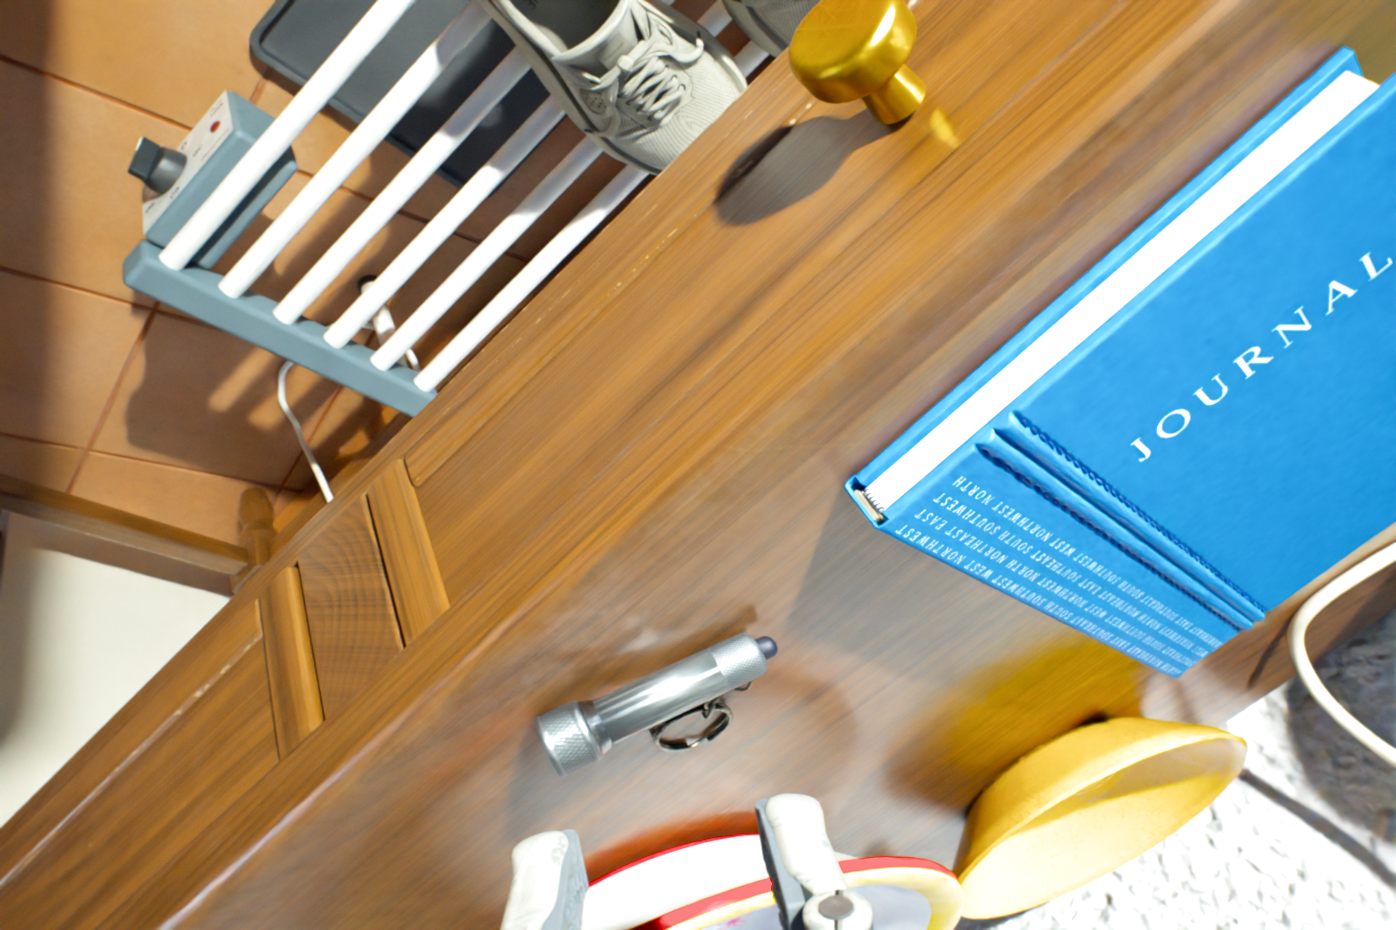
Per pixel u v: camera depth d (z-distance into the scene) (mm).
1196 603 351
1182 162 225
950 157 228
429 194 1025
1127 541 297
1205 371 252
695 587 267
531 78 978
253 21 861
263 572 394
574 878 204
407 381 915
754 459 240
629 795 333
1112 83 209
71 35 820
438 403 367
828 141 295
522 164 1040
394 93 741
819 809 211
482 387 348
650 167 810
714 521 251
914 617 322
